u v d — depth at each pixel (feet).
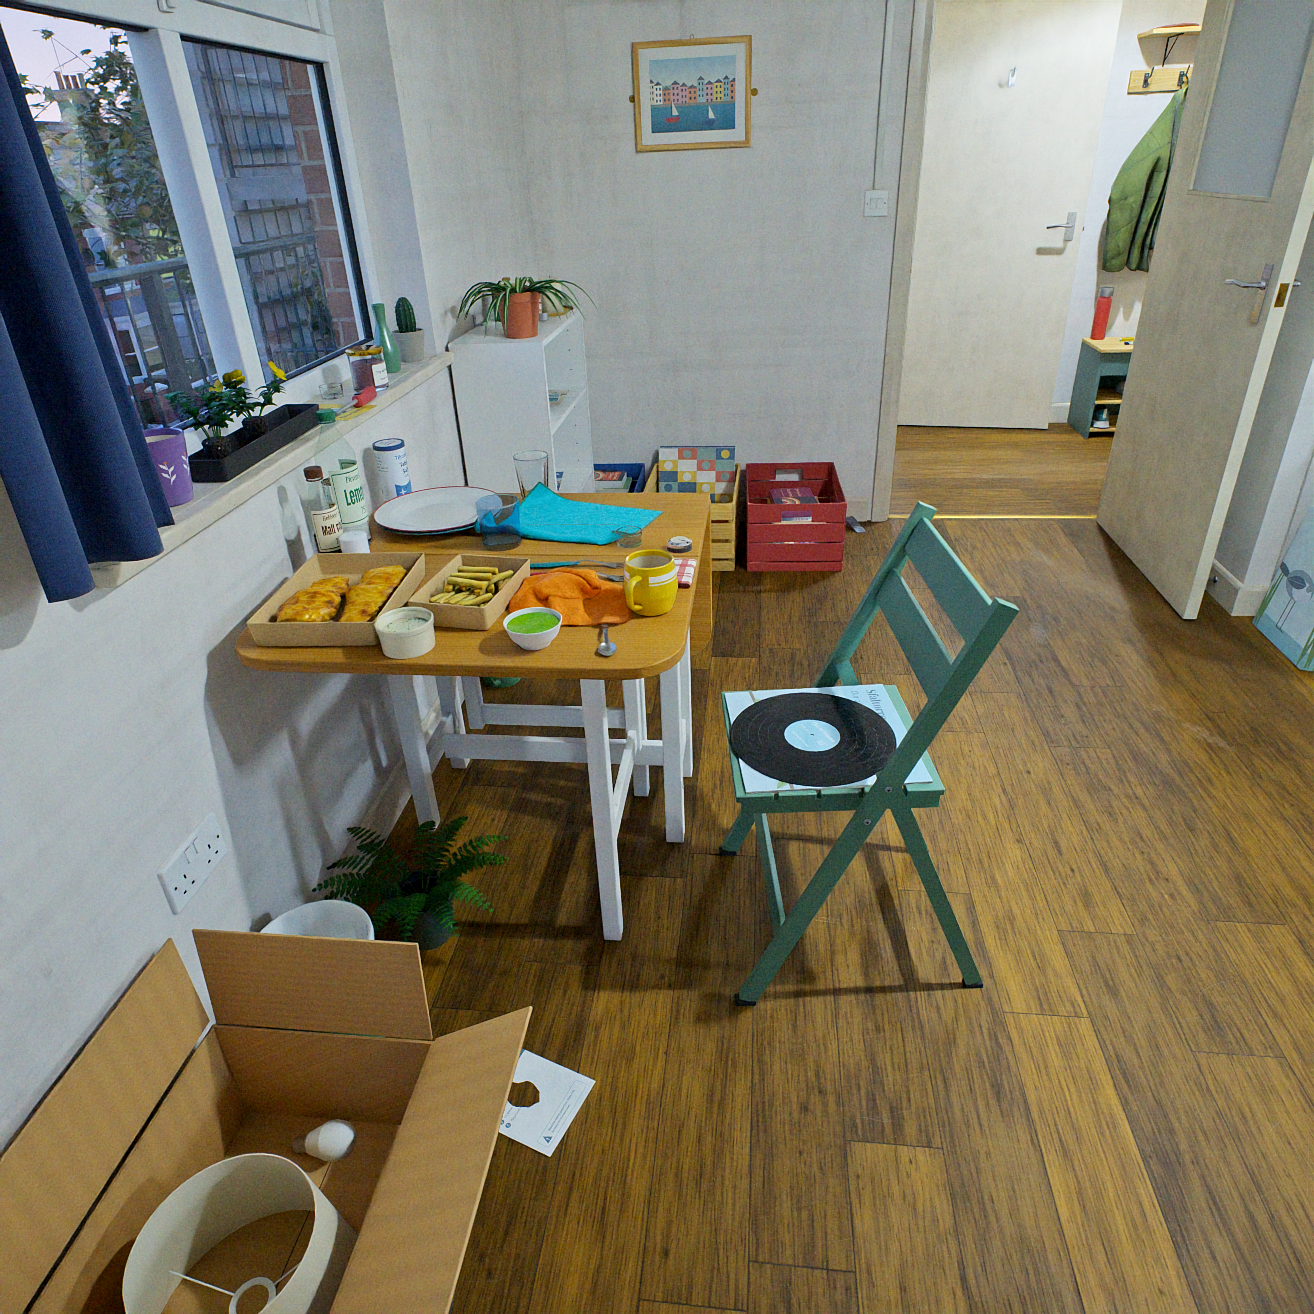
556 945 5.955
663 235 11.028
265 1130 4.847
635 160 10.664
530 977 5.730
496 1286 4.160
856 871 6.446
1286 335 8.782
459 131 8.434
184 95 5.103
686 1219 4.387
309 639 4.641
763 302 11.270
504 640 4.636
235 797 5.022
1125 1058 5.053
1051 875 6.330
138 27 4.814
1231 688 8.351
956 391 16.059
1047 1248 4.205
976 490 13.377
